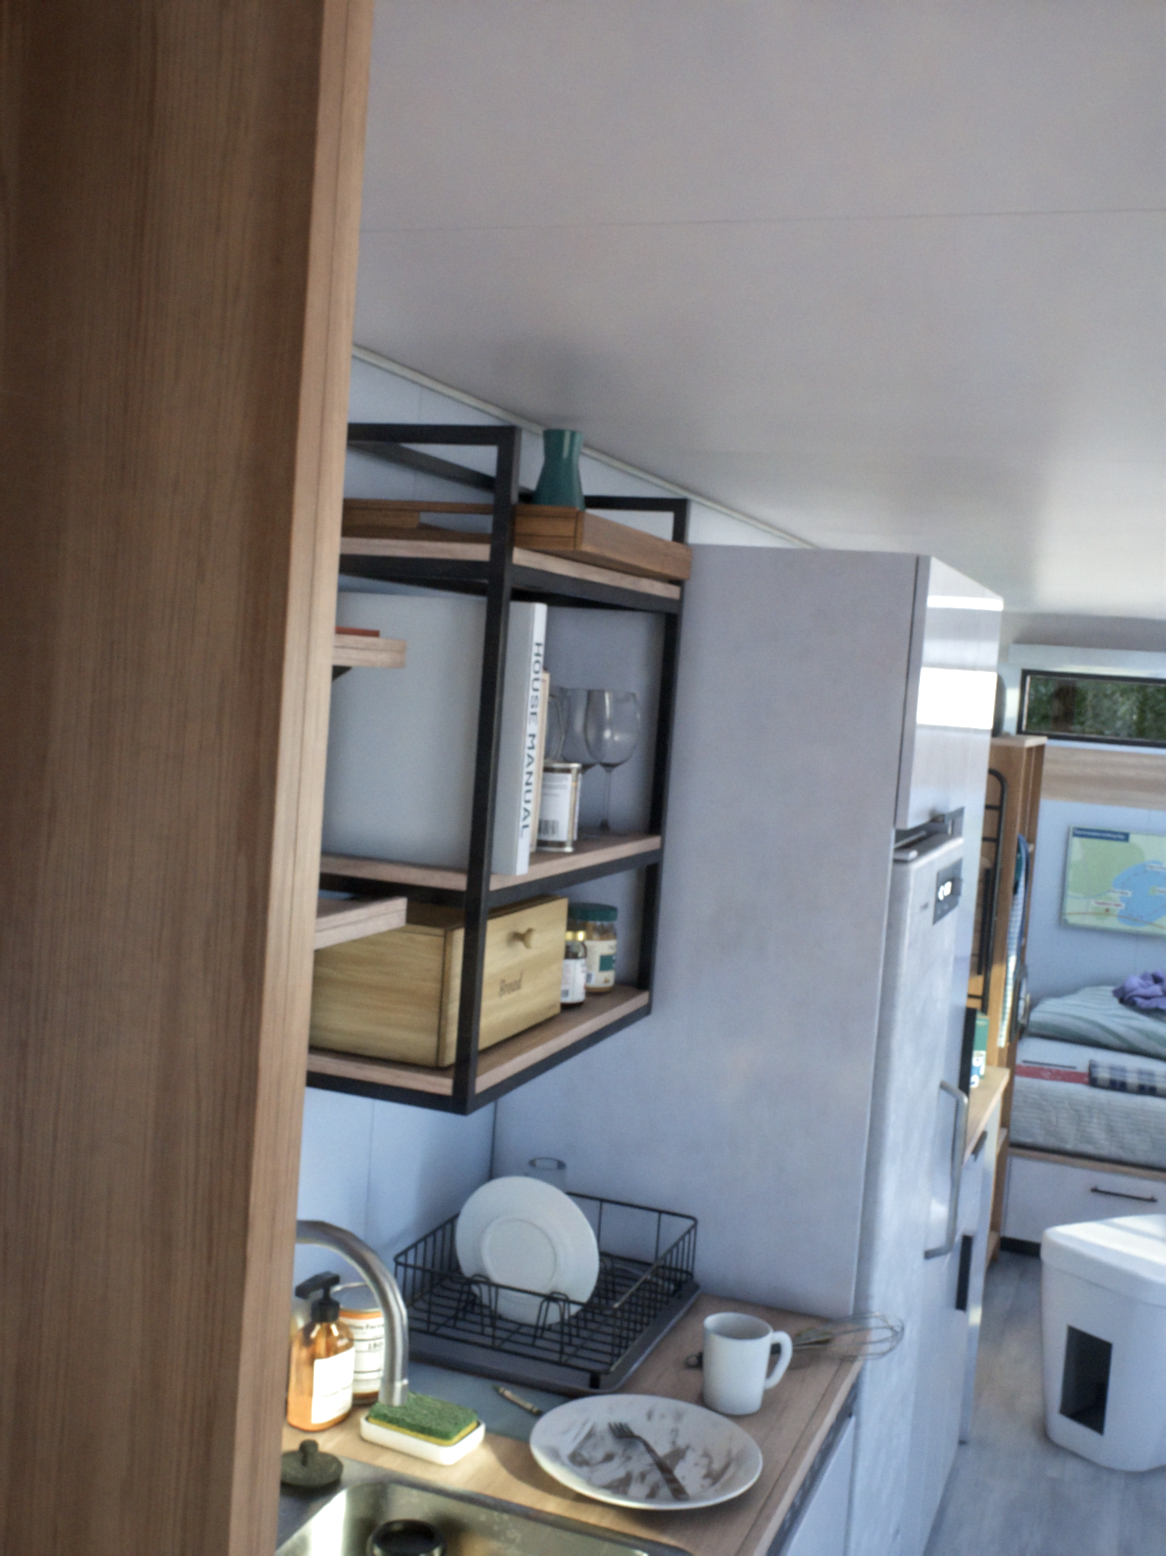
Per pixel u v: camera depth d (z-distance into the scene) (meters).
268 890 0.680
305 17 0.659
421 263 1.436
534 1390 1.994
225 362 0.678
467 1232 2.131
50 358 0.709
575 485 2.254
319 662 0.700
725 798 2.319
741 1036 2.323
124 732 0.702
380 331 1.754
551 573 1.842
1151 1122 5.139
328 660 0.707
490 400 2.165
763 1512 1.743
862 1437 2.317
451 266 1.439
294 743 0.686
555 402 2.142
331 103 0.667
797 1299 2.308
